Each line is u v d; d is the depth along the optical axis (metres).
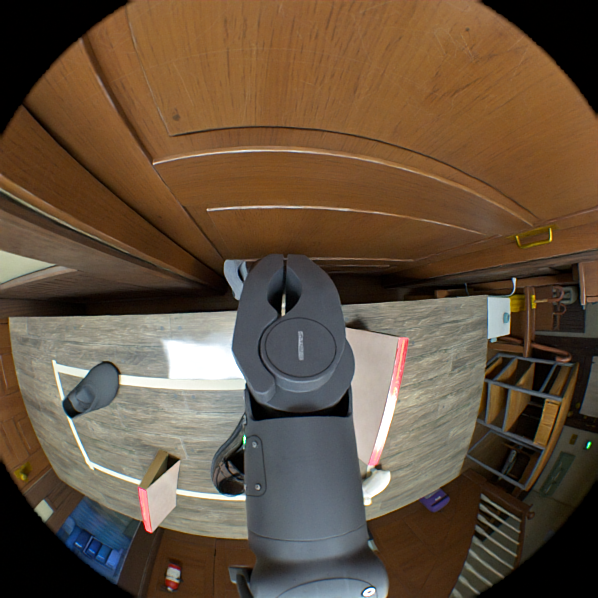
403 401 0.440
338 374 0.118
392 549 0.766
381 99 0.108
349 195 0.277
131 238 0.218
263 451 0.086
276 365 0.105
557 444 0.805
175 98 0.087
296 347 0.113
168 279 0.405
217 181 0.216
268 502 0.067
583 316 0.907
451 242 0.509
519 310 0.846
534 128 0.064
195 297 1.078
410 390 0.444
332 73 0.087
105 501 0.245
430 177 0.211
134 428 0.322
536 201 0.186
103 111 0.060
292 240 0.499
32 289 0.249
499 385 1.107
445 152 0.159
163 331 0.353
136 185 0.176
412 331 0.448
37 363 0.246
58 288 0.327
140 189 0.187
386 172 0.213
